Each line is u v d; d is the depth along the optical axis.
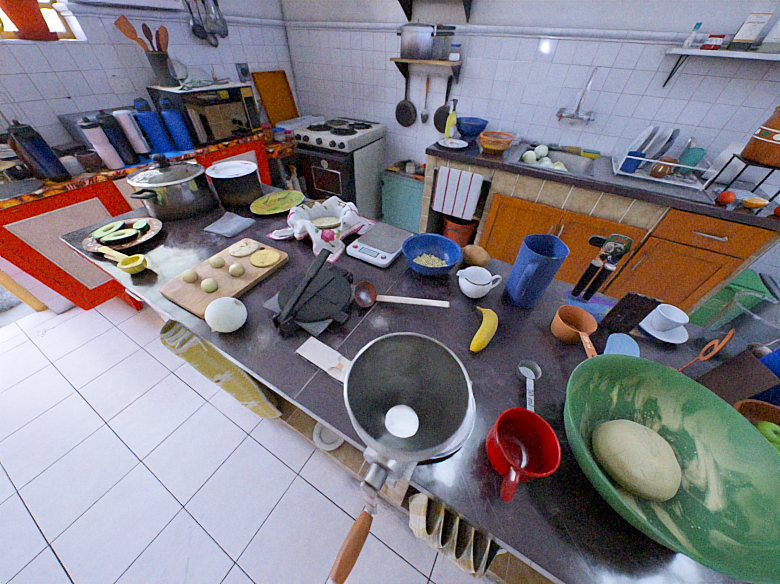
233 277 0.754
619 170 1.544
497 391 0.554
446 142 1.815
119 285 1.578
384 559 0.968
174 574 0.919
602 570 0.367
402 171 2.318
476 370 0.588
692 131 1.507
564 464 0.461
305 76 2.481
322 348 0.605
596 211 1.495
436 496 0.422
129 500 1.060
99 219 1.401
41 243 1.255
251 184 1.076
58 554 0.941
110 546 0.962
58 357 1.505
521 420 0.450
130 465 1.146
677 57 1.383
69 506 1.038
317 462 1.183
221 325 0.589
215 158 1.781
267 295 0.733
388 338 0.309
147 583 0.901
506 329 0.676
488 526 0.397
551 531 0.396
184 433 1.247
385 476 0.309
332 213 1.027
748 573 0.295
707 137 1.492
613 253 0.647
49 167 1.208
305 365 0.582
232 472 1.144
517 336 0.661
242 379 0.939
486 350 0.627
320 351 0.599
